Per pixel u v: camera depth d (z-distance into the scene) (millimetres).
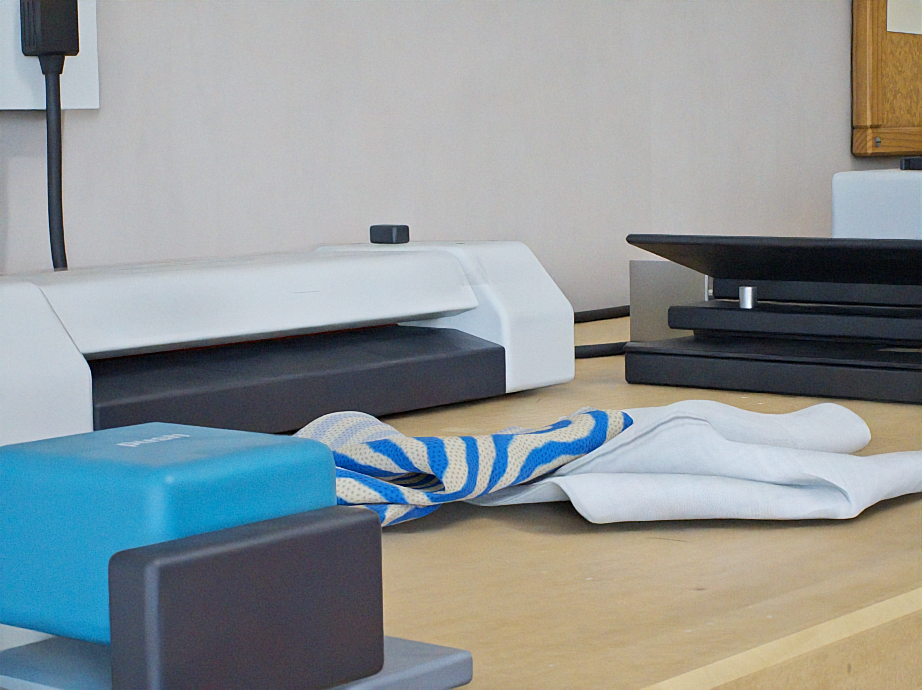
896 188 1166
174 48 1165
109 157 1134
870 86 1709
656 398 1016
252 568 417
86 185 1123
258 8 1212
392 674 467
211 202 1192
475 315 1024
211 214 1193
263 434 471
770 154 1634
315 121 1252
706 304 1105
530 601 585
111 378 859
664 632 547
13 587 455
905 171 1173
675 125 1535
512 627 555
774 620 558
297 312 931
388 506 680
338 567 436
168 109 1164
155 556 400
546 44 1416
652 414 720
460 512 723
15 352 801
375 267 981
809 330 1050
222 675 412
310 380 912
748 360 1031
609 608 575
